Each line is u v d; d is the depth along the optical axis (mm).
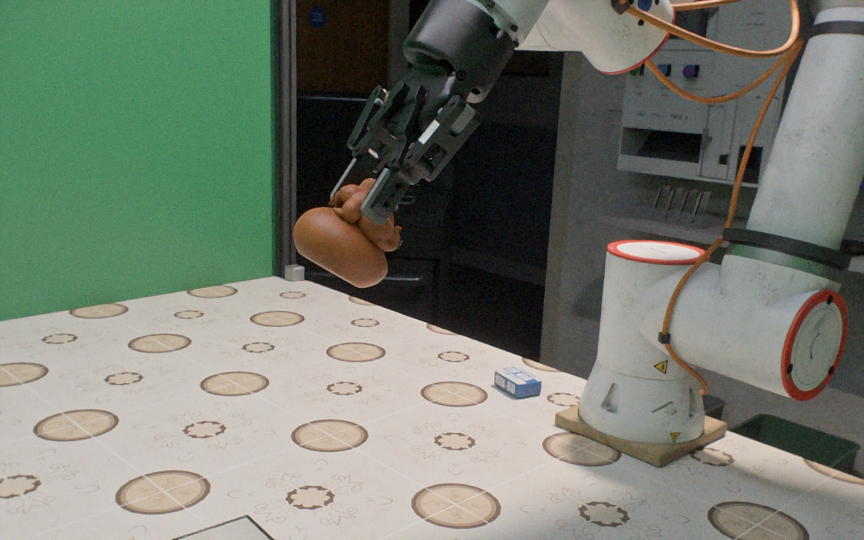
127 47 1469
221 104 1606
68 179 1447
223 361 1278
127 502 884
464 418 1112
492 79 664
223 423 1071
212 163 1617
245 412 1104
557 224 3047
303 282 1724
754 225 940
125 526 841
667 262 991
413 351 1352
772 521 901
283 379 1218
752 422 2484
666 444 1027
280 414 1102
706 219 2521
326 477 946
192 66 1553
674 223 2443
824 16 931
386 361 1304
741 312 914
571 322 3083
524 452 1024
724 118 2374
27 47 1367
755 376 916
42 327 1399
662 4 740
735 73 2335
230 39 1593
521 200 5282
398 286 2234
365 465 976
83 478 929
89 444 1006
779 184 924
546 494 929
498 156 5364
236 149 1645
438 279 2278
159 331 1400
